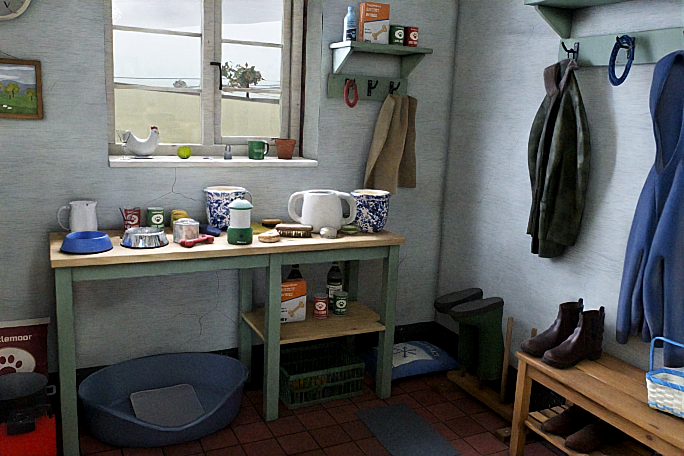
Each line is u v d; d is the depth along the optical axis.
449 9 3.303
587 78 2.556
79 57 2.564
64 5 2.505
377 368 3.025
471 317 2.856
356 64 3.122
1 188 2.528
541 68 2.787
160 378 2.925
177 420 2.638
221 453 2.487
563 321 2.503
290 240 2.689
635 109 2.354
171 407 2.747
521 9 2.889
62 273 2.253
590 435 2.324
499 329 2.952
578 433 2.346
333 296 3.059
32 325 2.579
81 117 2.608
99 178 2.689
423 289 3.583
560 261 2.737
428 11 3.248
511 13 2.953
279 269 2.636
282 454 2.501
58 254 2.275
